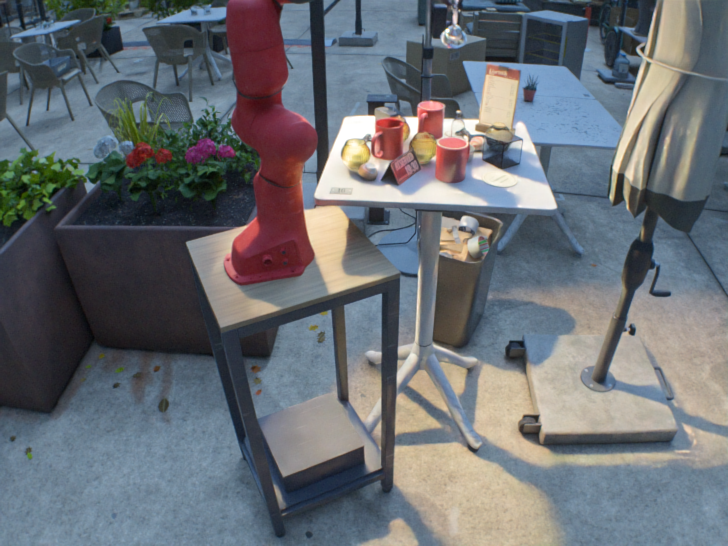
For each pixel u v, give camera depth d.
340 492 1.714
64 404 2.156
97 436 2.028
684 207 1.498
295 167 1.137
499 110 1.652
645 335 2.486
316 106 2.956
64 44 6.022
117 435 2.038
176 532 1.708
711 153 1.402
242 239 1.278
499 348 2.444
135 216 2.175
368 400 2.208
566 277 2.875
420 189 1.380
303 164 1.163
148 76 6.369
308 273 1.301
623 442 1.989
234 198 2.279
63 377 2.192
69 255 2.118
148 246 2.066
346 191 1.372
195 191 2.117
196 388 2.257
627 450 1.957
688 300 2.694
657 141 1.468
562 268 2.943
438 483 1.882
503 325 2.571
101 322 2.332
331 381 2.295
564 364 2.237
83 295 2.244
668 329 2.515
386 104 5.160
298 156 1.091
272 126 1.080
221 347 1.623
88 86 6.211
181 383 2.278
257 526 1.742
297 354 2.428
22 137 4.390
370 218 3.339
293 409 1.854
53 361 2.119
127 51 7.731
